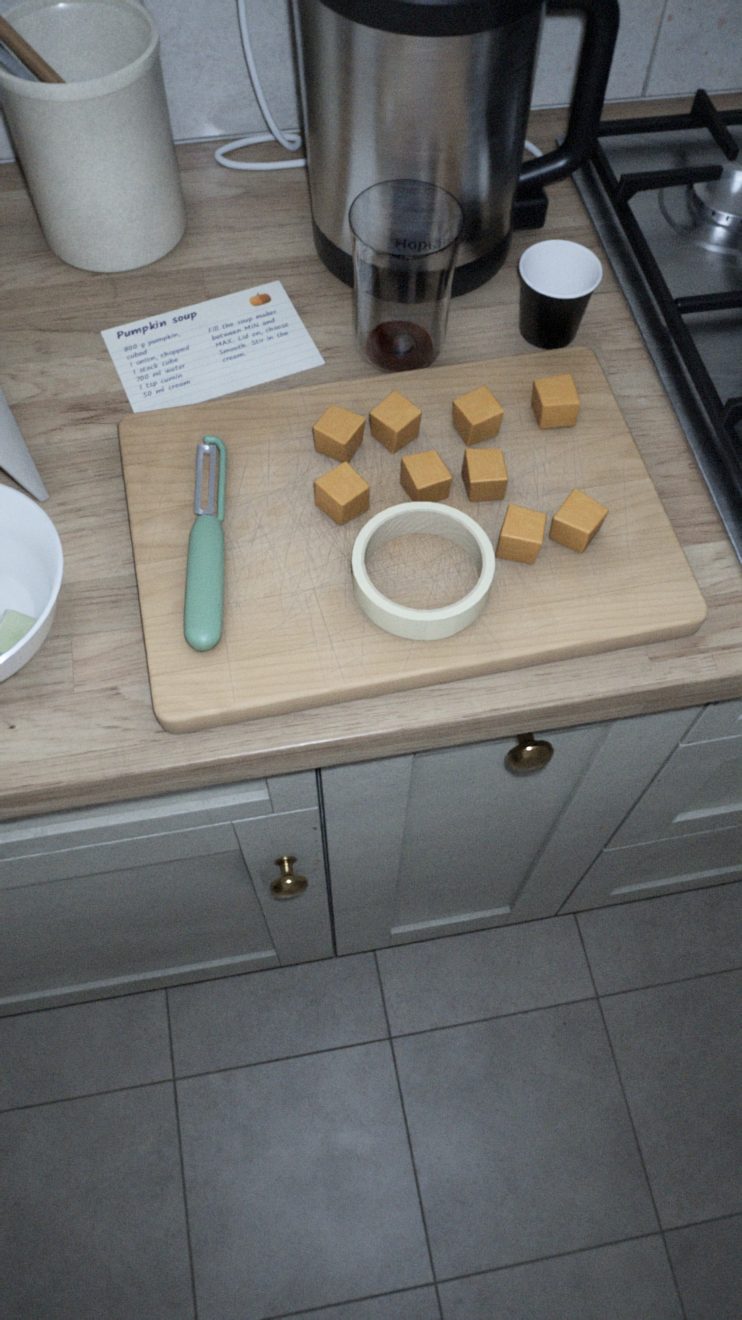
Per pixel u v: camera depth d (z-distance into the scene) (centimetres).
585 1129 133.8
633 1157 132.2
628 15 86.0
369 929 119.3
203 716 59.8
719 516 69.6
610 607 63.7
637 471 69.0
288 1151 131.8
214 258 81.6
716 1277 125.7
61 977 115.6
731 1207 129.5
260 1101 134.7
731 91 95.1
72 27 73.6
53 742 60.9
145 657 63.8
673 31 88.0
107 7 72.4
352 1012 140.5
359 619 62.9
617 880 121.1
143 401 74.0
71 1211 127.9
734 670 64.2
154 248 79.9
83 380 75.0
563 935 146.2
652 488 68.4
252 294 79.6
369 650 61.9
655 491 68.3
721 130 83.7
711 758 86.4
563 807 93.2
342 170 71.2
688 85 93.0
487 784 83.8
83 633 64.6
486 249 77.2
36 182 74.5
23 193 85.2
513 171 73.2
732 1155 132.5
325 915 109.4
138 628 64.8
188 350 76.6
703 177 81.5
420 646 62.1
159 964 118.7
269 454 69.1
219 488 66.4
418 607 63.4
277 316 78.5
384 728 61.8
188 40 81.1
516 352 77.2
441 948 145.0
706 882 132.3
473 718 62.3
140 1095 134.7
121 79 67.3
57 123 68.7
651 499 67.9
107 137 70.3
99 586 66.3
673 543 66.2
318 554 65.2
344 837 86.6
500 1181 130.6
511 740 73.9
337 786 75.5
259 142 89.0
